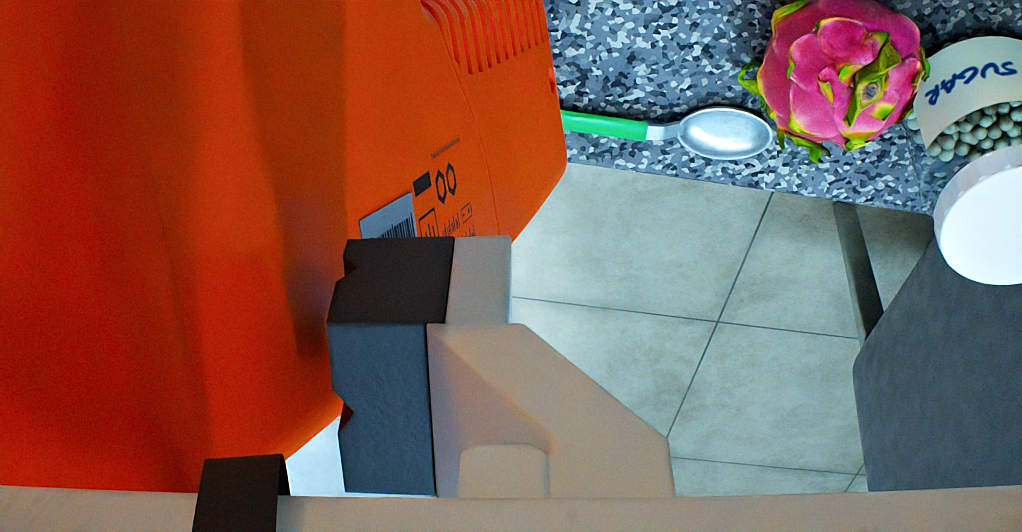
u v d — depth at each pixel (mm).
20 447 92
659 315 2048
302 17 118
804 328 2060
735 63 638
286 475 75
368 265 108
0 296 89
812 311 2027
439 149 156
